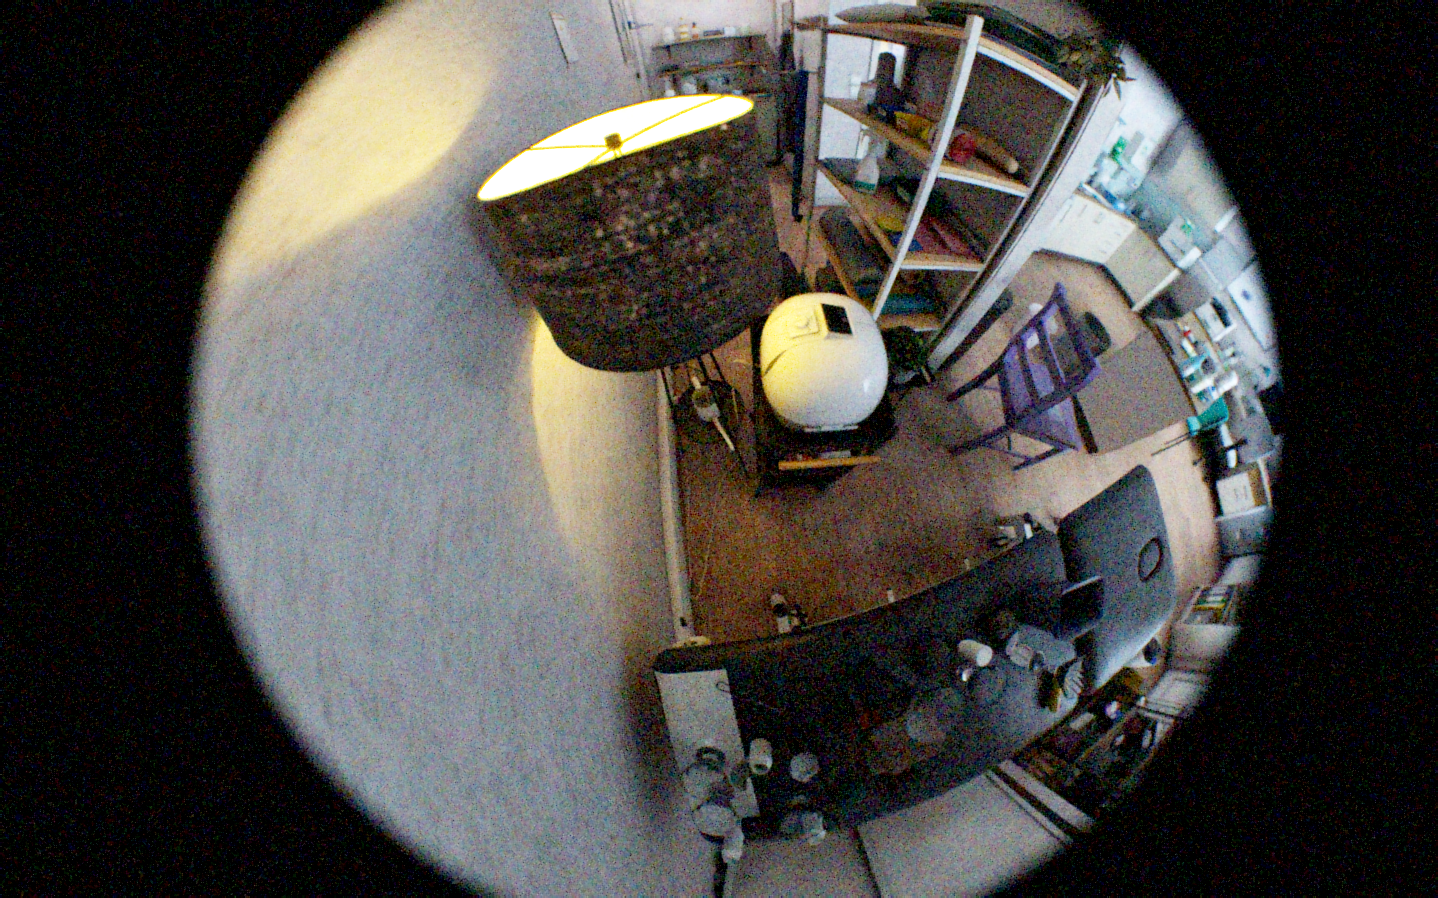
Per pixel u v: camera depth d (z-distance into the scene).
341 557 0.120
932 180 0.510
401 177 0.171
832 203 2.276
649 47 1.509
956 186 0.772
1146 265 1.276
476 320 0.362
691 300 0.332
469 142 0.267
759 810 0.342
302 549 0.082
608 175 0.189
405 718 0.103
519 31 0.244
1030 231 0.561
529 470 0.468
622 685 0.548
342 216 0.111
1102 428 1.091
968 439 1.378
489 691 0.226
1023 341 0.879
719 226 0.279
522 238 0.230
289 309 0.080
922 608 0.534
